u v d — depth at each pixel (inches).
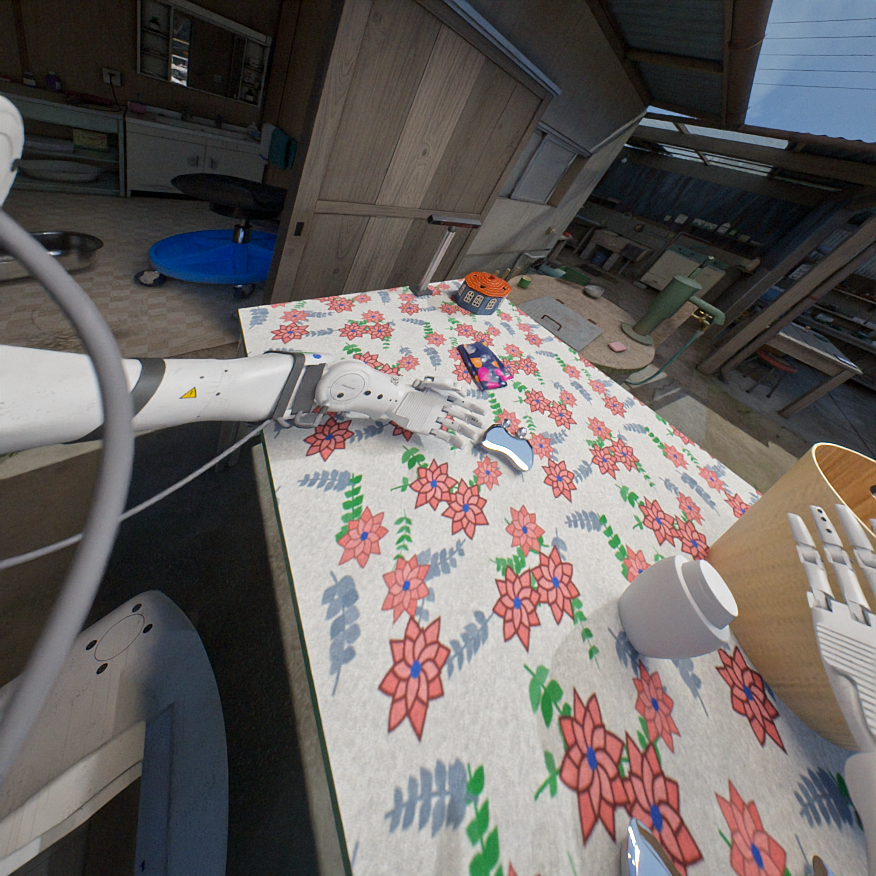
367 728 9.18
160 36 77.86
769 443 69.89
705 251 165.59
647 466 22.08
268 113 97.70
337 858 17.64
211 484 31.52
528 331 35.11
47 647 2.45
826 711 11.68
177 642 16.58
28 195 68.10
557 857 8.31
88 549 2.84
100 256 57.34
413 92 36.72
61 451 30.21
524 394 25.04
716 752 10.87
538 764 9.53
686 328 128.62
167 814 13.61
